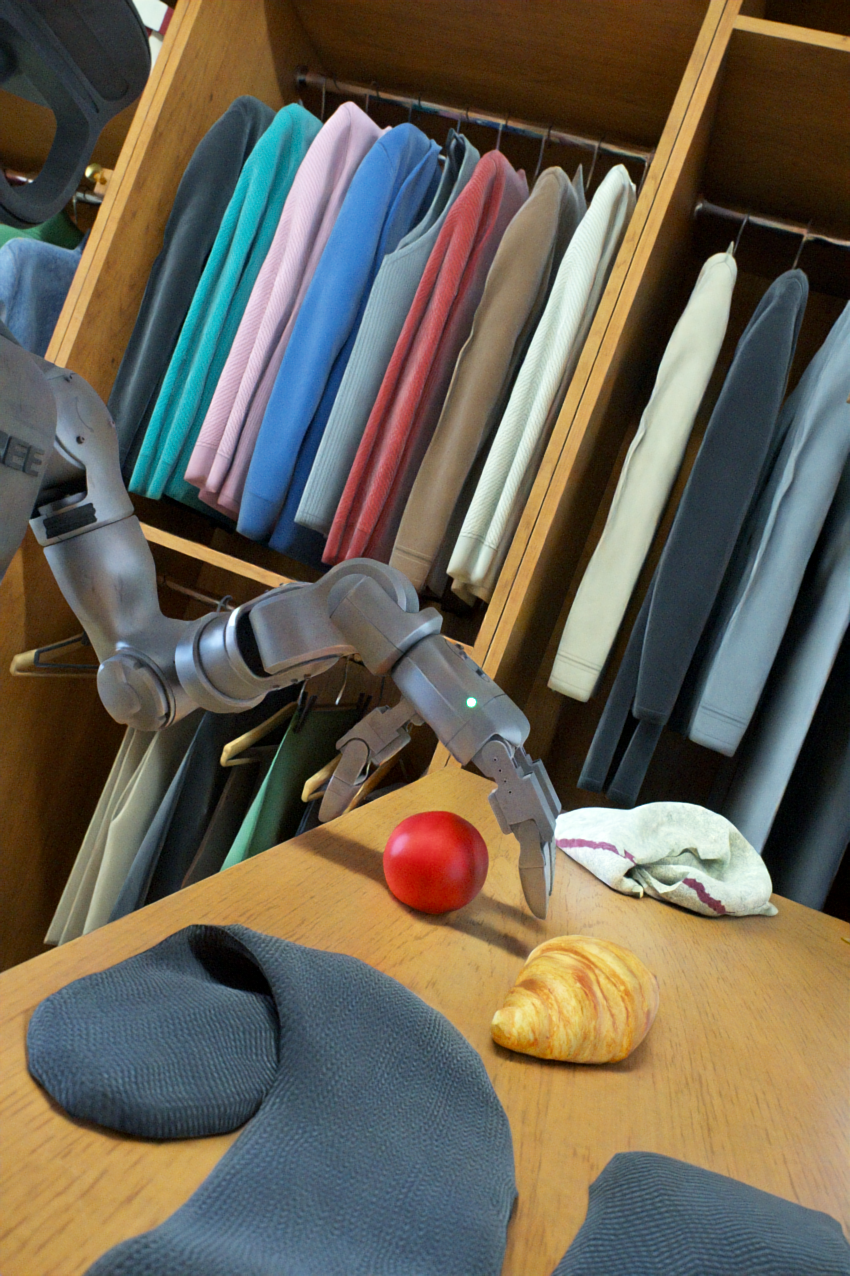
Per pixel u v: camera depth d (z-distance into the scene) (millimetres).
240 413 1179
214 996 269
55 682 1405
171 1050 239
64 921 1362
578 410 1027
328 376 1176
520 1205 243
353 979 291
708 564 1032
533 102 1389
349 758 495
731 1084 383
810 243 1267
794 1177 317
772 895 932
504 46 1283
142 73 430
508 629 1027
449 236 1128
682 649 1035
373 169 1152
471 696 454
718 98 1132
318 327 1153
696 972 539
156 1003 259
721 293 1055
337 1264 182
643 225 1026
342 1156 224
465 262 1123
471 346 1118
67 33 392
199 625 542
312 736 1308
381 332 1157
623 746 1115
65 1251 173
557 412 1162
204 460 1192
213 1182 198
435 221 1267
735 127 1189
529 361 1097
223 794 1269
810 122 1126
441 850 453
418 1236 203
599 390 1024
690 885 689
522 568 1029
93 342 1210
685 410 1047
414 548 1117
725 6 1034
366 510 1129
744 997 522
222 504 1226
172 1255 159
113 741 1644
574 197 1217
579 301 1079
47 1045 226
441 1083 274
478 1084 283
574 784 1561
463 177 1229
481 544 1129
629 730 1111
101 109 439
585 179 1553
